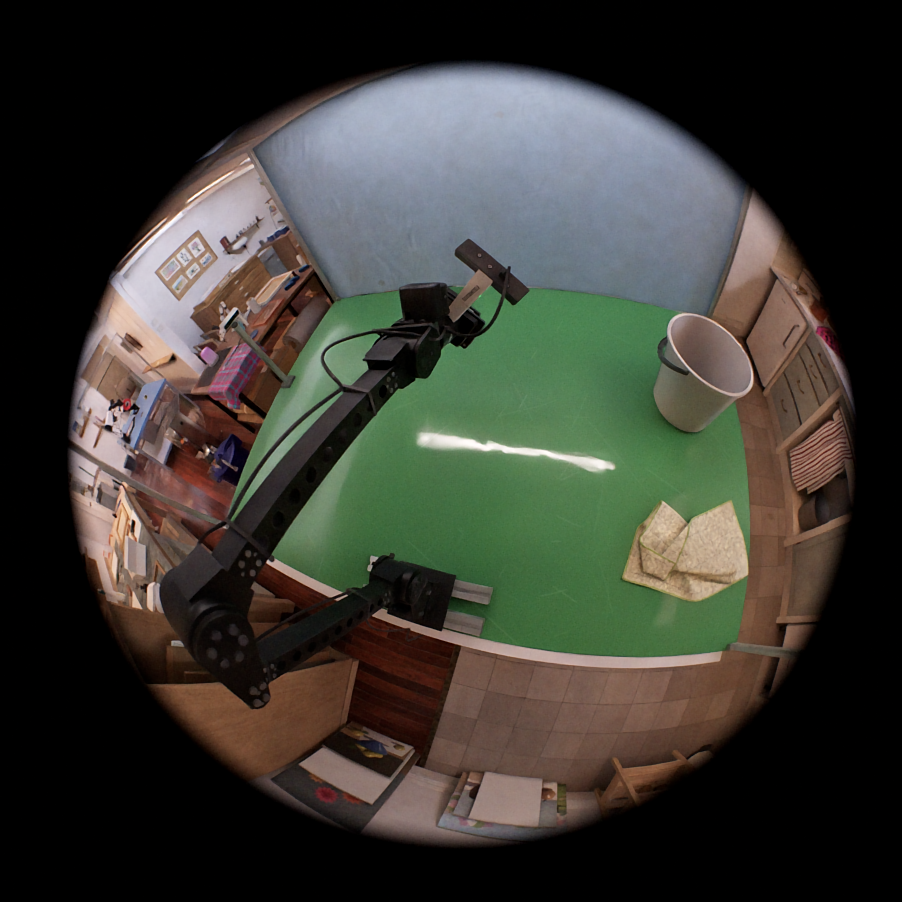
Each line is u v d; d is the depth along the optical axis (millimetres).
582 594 611
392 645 1374
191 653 109
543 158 546
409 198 774
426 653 1330
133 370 3141
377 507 804
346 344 1131
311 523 824
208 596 145
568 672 1151
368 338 1114
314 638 275
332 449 280
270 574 1674
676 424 703
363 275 1166
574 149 480
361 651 1379
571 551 659
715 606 496
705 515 600
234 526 193
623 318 920
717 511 593
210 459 1637
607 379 828
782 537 1046
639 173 471
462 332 527
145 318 1489
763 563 1044
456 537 730
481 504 753
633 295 927
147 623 513
